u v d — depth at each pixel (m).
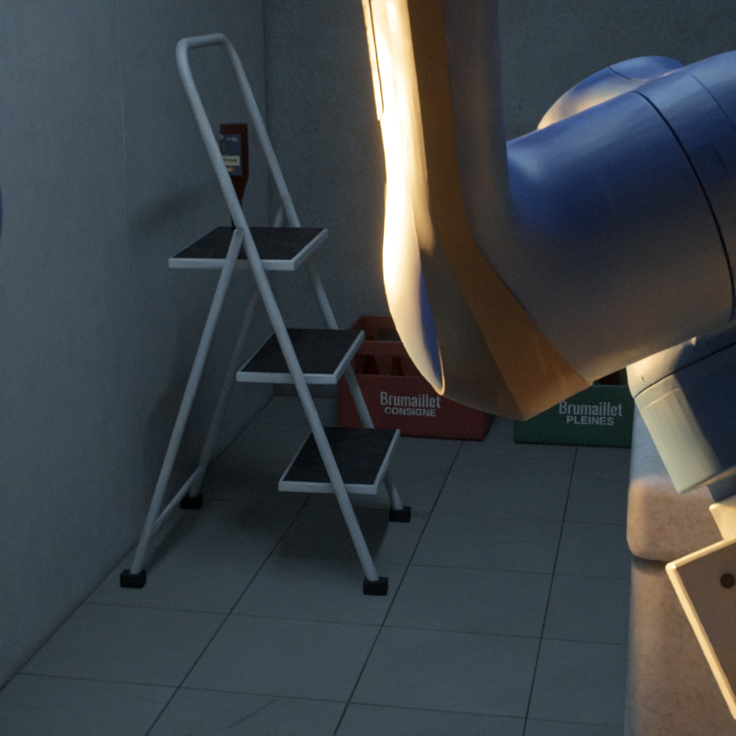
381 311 4.098
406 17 0.425
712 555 0.582
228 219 3.694
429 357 0.517
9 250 2.445
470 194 0.470
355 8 3.884
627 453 3.684
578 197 0.495
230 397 3.782
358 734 2.323
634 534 0.976
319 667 2.550
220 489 3.449
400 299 0.518
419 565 2.993
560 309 0.495
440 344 0.506
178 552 3.070
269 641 2.652
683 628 0.984
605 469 3.565
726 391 0.575
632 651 1.010
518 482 3.478
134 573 2.885
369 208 4.025
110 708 2.413
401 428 3.820
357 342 3.022
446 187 0.466
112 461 2.962
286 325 4.165
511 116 3.880
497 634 2.674
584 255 0.492
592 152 0.502
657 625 0.988
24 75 2.473
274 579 2.927
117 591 2.876
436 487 3.449
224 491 3.435
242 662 2.572
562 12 3.782
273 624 2.722
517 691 2.458
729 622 0.577
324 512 3.294
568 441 3.738
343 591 2.867
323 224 4.063
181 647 2.632
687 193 0.492
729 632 0.577
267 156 3.049
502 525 3.206
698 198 0.493
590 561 3.004
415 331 0.516
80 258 2.750
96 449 2.872
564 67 3.819
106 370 2.907
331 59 3.933
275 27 3.940
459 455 3.680
